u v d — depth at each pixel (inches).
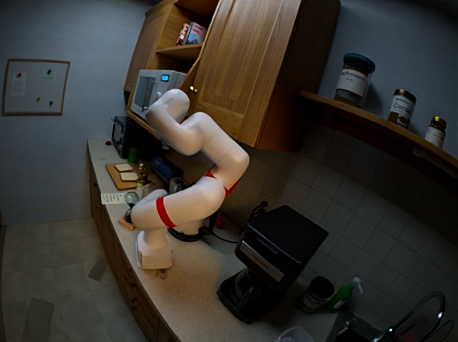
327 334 18.64
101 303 38.92
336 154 26.54
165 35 40.07
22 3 15.43
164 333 22.49
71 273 41.95
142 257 21.80
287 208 24.69
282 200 33.44
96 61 46.86
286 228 19.77
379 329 18.47
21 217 43.38
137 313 32.98
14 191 39.22
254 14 20.31
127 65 55.48
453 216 13.10
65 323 26.73
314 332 19.03
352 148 24.71
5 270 24.90
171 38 41.60
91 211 68.14
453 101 12.35
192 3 35.33
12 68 25.00
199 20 43.49
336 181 26.71
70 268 43.28
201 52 27.85
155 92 32.46
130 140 51.47
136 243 26.34
